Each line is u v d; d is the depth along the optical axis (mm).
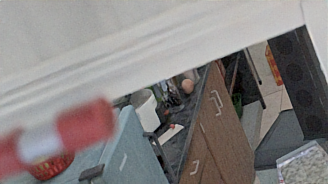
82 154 3273
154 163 3574
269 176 5029
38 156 478
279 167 3750
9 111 1389
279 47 4668
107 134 469
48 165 3221
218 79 5092
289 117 5230
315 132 4863
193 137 4329
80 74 1363
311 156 3708
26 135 477
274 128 5184
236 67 5772
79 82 1365
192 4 1304
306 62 4651
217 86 5027
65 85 1371
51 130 473
